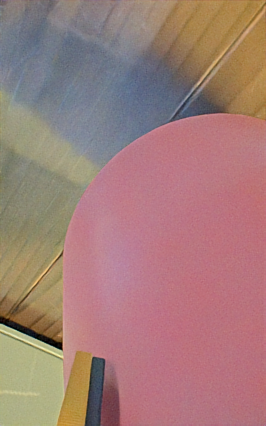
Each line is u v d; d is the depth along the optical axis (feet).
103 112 0.573
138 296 0.261
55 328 1.006
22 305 0.966
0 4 0.506
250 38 0.472
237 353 0.193
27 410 0.928
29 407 0.932
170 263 0.259
